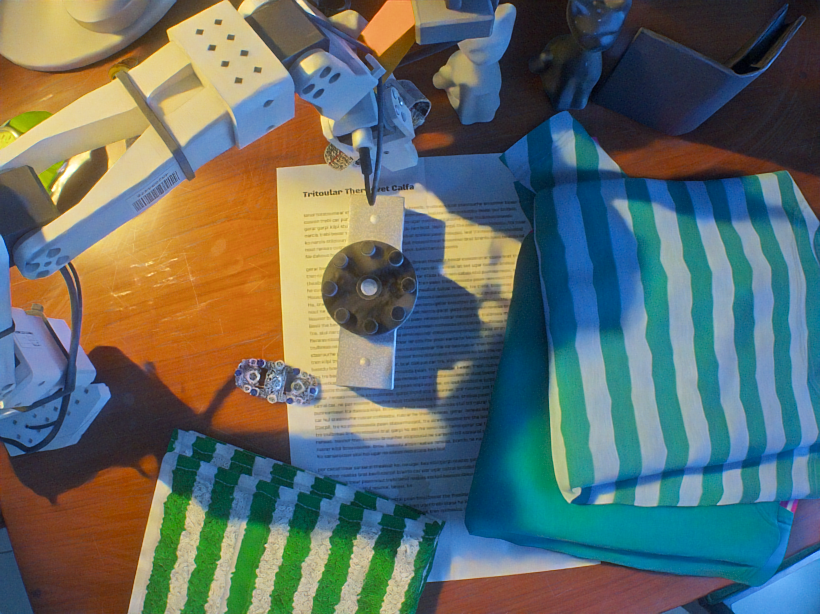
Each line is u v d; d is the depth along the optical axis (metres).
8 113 0.426
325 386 0.405
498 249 0.414
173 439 0.391
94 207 0.214
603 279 0.373
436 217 0.416
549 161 0.415
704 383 0.374
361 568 0.378
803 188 0.420
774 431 0.373
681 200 0.391
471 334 0.409
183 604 0.375
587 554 0.374
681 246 0.382
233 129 0.237
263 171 0.420
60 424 0.357
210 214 0.417
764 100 0.427
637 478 0.371
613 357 0.369
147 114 0.222
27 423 0.388
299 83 0.241
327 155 0.391
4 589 1.110
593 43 0.334
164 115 0.228
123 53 0.430
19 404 0.309
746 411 0.374
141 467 0.400
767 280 0.380
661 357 0.374
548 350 0.369
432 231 0.415
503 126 0.423
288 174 0.420
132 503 0.398
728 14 0.434
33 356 0.306
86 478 0.399
